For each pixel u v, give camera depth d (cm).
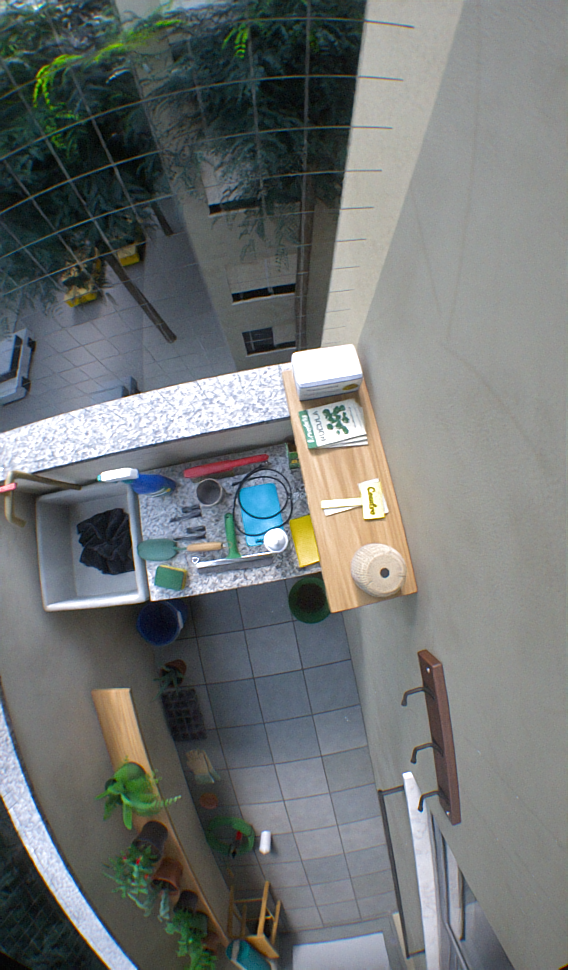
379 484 46.9
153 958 40.1
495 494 23.0
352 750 143.4
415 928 60.4
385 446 47.9
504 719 23.1
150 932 50.2
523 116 9.8
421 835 53.2
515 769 20.5
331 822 131.4
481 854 24.0
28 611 81.9
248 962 60.3
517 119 10.2
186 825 116.4
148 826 79.7
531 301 15.2
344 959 76.0
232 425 75.2
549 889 10.9
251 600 163.1
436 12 9.3
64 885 42.2
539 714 18.2
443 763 35.0
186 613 157.4
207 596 163.4
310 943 92.1
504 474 21.5
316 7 158.0
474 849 26.1
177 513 92.6
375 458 48.2
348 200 37.9
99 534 100.3
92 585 103.1
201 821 130.6
